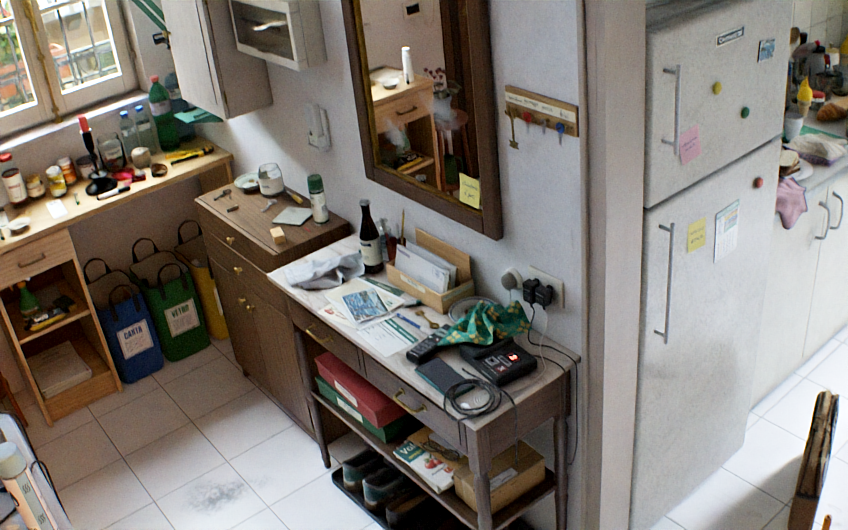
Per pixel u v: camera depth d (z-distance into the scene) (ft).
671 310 7.132
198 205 10.077
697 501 8.855
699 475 8.752
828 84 10.094
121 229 11.880
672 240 6.496
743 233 7.498
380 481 9.343
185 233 12.573
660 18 6.040
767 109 7.045
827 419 8.315
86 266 11.547
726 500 8.812
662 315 7.064
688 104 6.260
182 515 9.383
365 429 8.608
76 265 10.392
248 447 10.290
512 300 7.473
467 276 7.770
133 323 11.291
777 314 8.973
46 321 10.423
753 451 9.378
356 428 8.634
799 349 9.750
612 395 6.999
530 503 7.547
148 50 11.209
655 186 6.344
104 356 11.285
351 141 8.599
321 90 8.674
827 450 8.003
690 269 7.100
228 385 11.381
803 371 10.445
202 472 9.970
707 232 7.074
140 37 11.069
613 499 7.685
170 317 11.590
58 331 11.708
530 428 7.021
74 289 11.169
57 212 10.229
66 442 10.614
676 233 6.761
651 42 5.746
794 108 10.145
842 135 9.371
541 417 7.066
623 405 7.175
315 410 9.379
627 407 7.232
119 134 11.369
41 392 10.750
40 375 11.054
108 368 11.283
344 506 9.326
